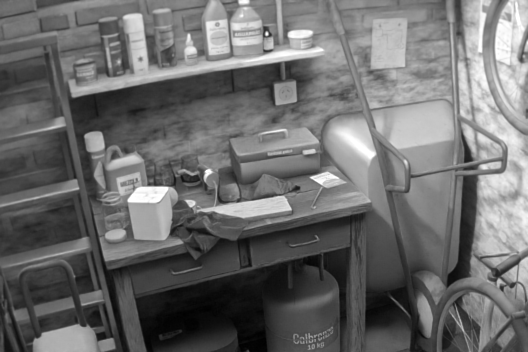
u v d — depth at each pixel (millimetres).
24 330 2694
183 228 2214
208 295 2949
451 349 3057
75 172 2454
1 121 2254
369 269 2868
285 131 2537
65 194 2351
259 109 2604
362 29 2591
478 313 3182
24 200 2301
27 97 2249
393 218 2705
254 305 3066
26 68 2198
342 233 2426
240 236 2252
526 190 2616
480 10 2558
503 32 2466
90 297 2622
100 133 2360
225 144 2626
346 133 2681
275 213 2296
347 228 2423
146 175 2568
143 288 2241
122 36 2269
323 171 2591
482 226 2982
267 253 2352
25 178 2392
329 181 2508
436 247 2945
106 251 2162
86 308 2761
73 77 2282
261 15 2414
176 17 2311
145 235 2205
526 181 2599
